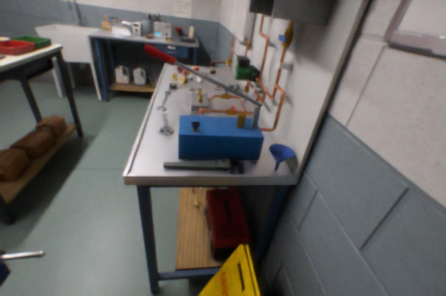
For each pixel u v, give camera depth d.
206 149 0.843
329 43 0.648
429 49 0.395
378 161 0.511
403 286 0.449
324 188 0.704
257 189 1.369
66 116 2.702
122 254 1.383
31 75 1.711
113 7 3.065
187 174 0.767
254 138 0.844
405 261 0.445
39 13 3.006
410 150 0.438
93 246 1.403
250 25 1.394
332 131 0.673
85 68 3.435
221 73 1.936
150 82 3.598
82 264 1.308
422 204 0.415
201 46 3.484
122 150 2.270
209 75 1.841
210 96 1.442
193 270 1.206
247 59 1.189
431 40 0.392
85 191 1.765
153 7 3.120
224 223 1.261
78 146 2.237
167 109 1.205
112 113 2.905
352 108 0.593
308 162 0.801
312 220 0.765
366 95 0.547
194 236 1.370
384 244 0.489
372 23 0.537
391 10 0.490
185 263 1.223
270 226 1.023
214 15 3.272
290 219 0.924
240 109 1.323
